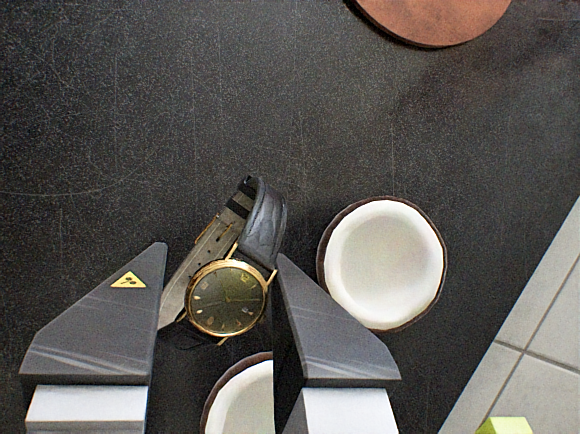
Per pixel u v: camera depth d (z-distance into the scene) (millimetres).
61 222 339
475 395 419
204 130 368
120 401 101
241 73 377
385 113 414
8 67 330
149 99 357
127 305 123
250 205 187
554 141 467
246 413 361
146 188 355
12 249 329
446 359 430
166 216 360
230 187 374
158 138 358
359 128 406
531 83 460
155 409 356
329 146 398
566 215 471
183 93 364
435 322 427
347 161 403
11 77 330
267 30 384
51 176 337
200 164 367
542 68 464
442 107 430
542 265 455
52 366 99
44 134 336
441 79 430
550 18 467
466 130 438
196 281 135
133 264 141
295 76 390
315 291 150
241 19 377
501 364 418
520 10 456
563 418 338
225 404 318
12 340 329
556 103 468
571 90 474
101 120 347
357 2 398
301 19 392
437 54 429
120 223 350
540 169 462
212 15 371
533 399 368
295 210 389
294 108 390
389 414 116
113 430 100
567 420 335
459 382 433
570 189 472
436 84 429
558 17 470
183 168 363
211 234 187
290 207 388
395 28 407
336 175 400
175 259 361
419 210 361
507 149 451
